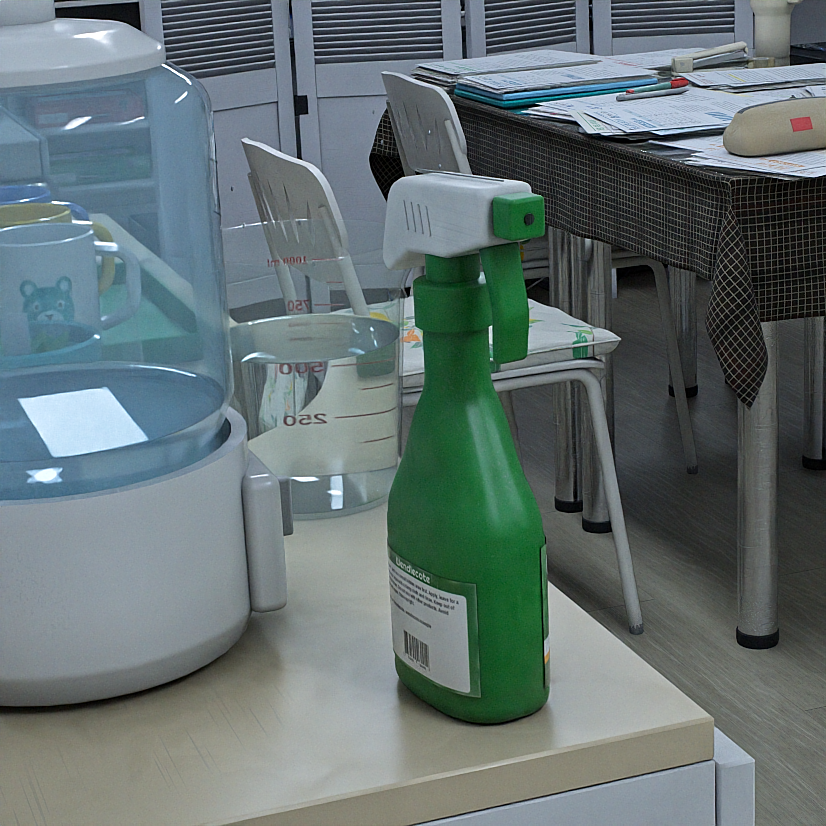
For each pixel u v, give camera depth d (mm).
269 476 869
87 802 751
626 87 3505
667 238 2849
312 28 4655
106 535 806
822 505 3499
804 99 2774
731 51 3735
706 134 3021
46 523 798
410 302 3050
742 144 2735
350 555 997
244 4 4566
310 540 1021
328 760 775
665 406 4143
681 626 3002
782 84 3471
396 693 833
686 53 3988
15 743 804
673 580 3187
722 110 3126
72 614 810
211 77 4533
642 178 2903
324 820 746
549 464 3803
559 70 3644
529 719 802
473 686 790
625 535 2936
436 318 771
